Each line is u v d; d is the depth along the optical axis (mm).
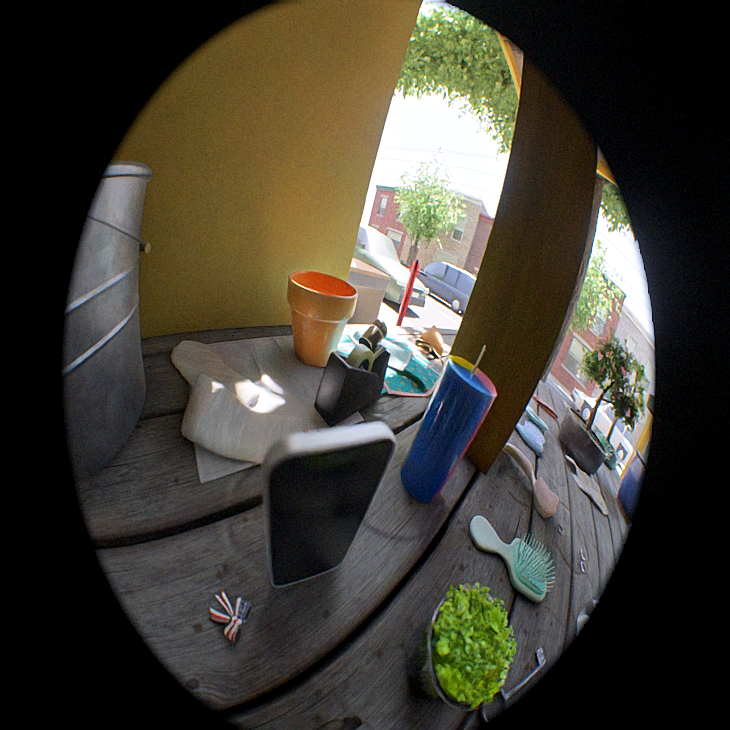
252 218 362
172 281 301
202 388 226
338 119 355
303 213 428
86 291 68
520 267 263
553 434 623
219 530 158
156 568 98
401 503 255
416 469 259
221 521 165
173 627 73
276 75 230
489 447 333
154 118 128
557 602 147
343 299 352
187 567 117
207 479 187
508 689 76
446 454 230
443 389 227
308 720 66
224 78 176
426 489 255
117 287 112
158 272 272
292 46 204
